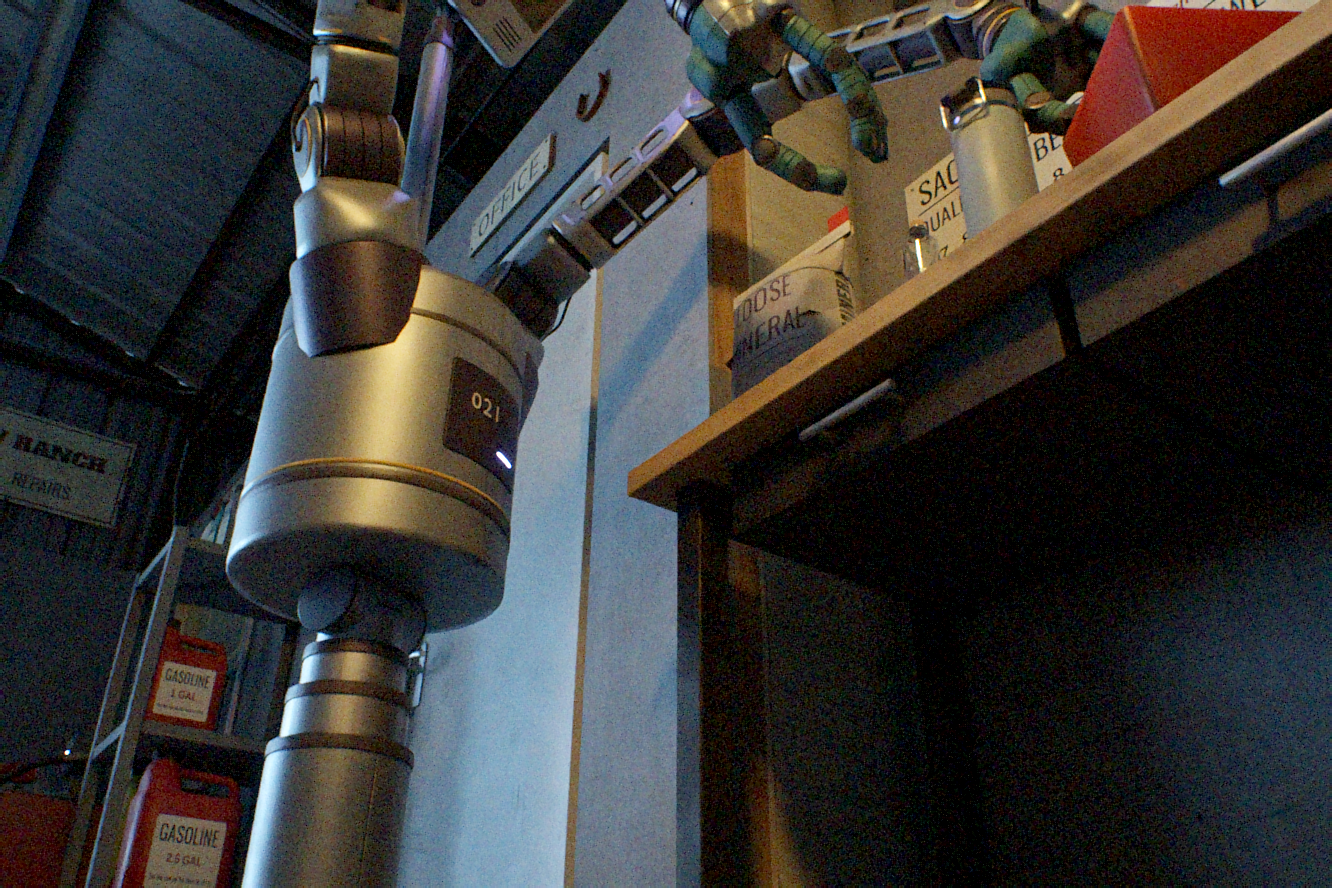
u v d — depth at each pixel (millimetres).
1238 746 1340
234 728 3497
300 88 4519
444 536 1328
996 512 1302
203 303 5710
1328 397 1083
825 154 2352
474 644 2398
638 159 1772
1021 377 1064
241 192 4929
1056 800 1519
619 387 2081
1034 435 1149
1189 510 1293
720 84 1249
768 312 1540
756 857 1487
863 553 1404
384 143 1522
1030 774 1565
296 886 1170
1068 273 1057
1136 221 1010
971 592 1509
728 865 1231
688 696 1323
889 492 1261
